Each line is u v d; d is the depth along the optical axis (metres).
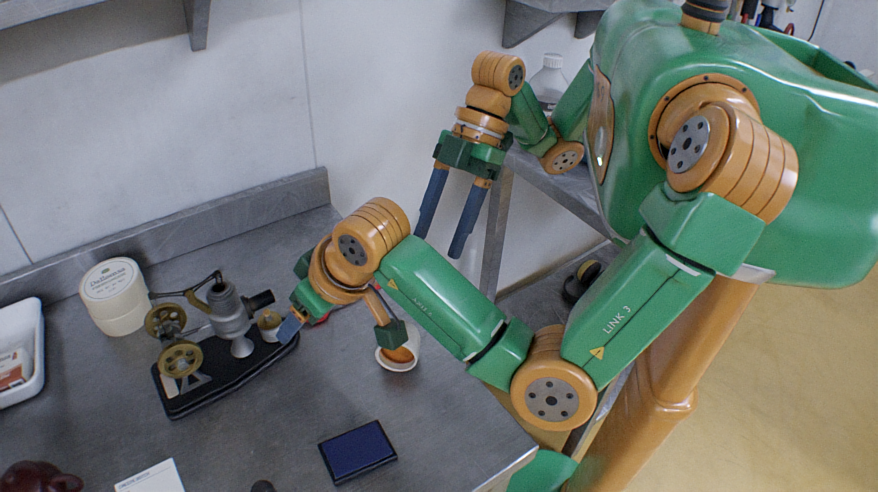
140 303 0.669
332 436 0.572
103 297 0.619
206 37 0.657
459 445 0.574
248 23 0.739
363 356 0.677
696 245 0.290
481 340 0.380
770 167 0.265
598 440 0.917
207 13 0.580
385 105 1.004
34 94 0.577
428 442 0.575
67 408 0.545
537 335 0.410
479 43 1.058
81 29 0.577
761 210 0.277
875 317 1.909
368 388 0.634
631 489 1.319
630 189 0.398
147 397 0.582
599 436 0.916
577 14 1.184
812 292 2.048
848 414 1.489
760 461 1.369
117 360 0.623
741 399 1.575
